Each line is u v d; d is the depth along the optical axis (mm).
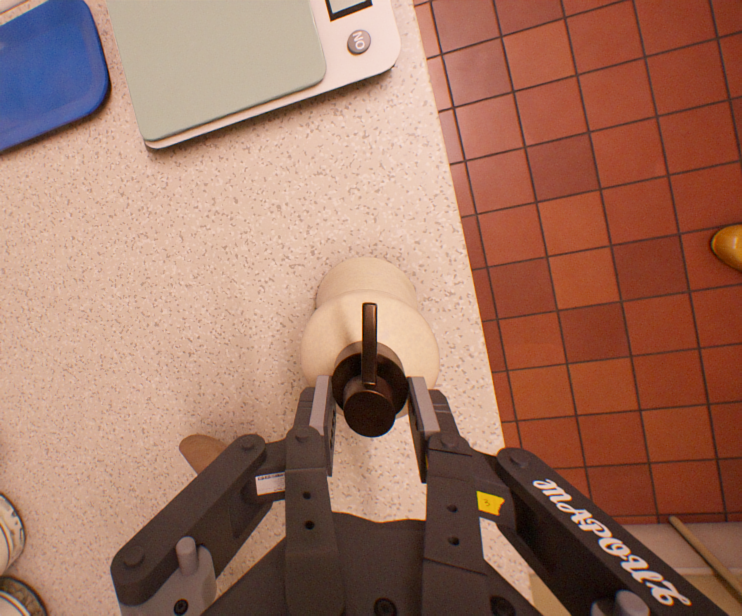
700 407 989
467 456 117
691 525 1010
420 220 295
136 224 358
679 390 999
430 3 1072
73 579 419
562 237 1040
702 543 957
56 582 426
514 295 1083
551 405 1082
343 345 182
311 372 198
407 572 88
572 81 1002
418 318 185
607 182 1001
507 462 113
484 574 78
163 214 350
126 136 353
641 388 1021
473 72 1061
